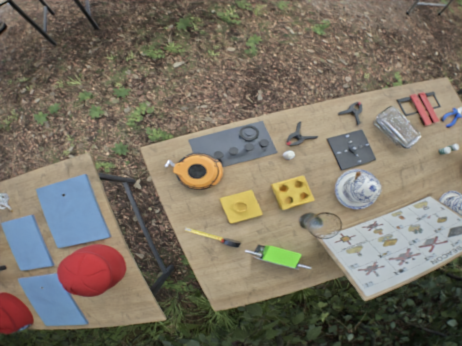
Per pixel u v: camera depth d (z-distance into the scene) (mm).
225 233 905
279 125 949
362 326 1235
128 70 1777
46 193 902
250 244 900
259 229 906
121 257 876
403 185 923
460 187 921
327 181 926
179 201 918
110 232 904
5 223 886
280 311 1462
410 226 799
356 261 742
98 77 1773
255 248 898
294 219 910
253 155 932
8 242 876
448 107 963
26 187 922
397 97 966
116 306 868
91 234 885
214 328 1498
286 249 897
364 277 677
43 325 847
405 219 836
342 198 908
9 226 885
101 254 798
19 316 776
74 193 902
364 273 690
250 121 951
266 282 883
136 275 885
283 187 901
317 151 938
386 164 933
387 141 943
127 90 1752
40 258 871
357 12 1856
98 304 867
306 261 892
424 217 812
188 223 909
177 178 903
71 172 929
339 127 949
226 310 1424
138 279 883
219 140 939
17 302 830
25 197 917
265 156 936
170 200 918
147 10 1849
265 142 905
